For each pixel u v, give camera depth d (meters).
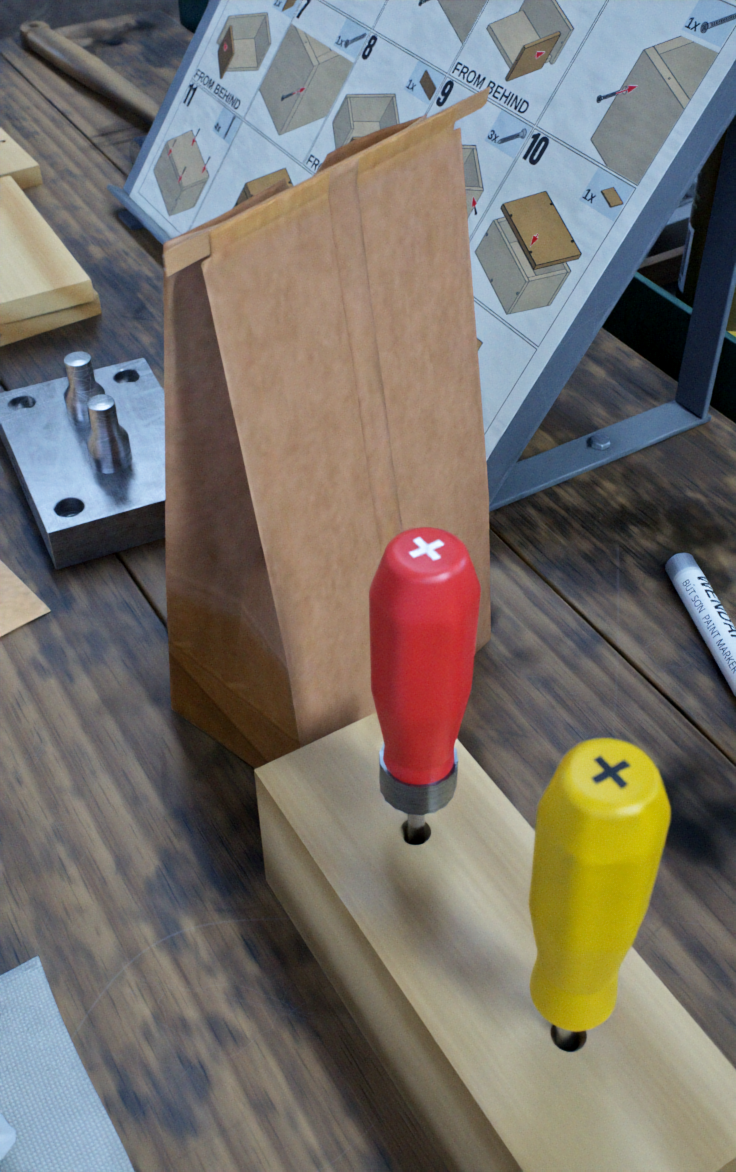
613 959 0.316
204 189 0.835
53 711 0.555
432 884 0.409
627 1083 0.360
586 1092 0.358
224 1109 0.424
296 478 0.432
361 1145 0.415
